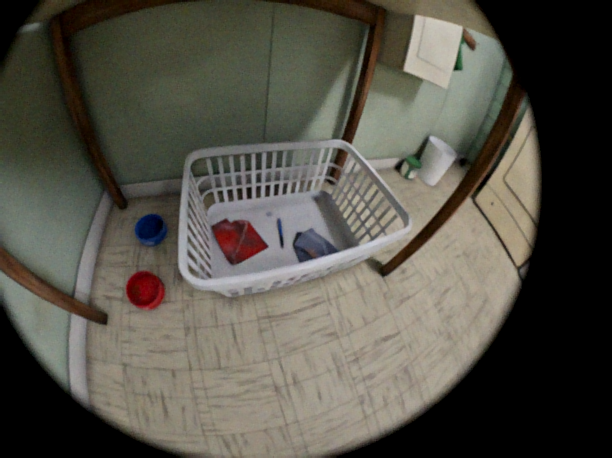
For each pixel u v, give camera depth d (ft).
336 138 2.832
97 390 0.707
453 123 3.187
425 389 0.727
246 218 2.572
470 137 3.839
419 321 1.421
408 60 1.548
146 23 1.297
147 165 2.432
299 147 2.313
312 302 1.780
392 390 0.881
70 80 1.189
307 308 1.732
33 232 0.935
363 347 1.346
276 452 0.535
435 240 2.273
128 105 1.824
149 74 1.674
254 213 2.641
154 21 1.311
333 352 1.354
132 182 2.550
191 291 1.810
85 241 1.754
